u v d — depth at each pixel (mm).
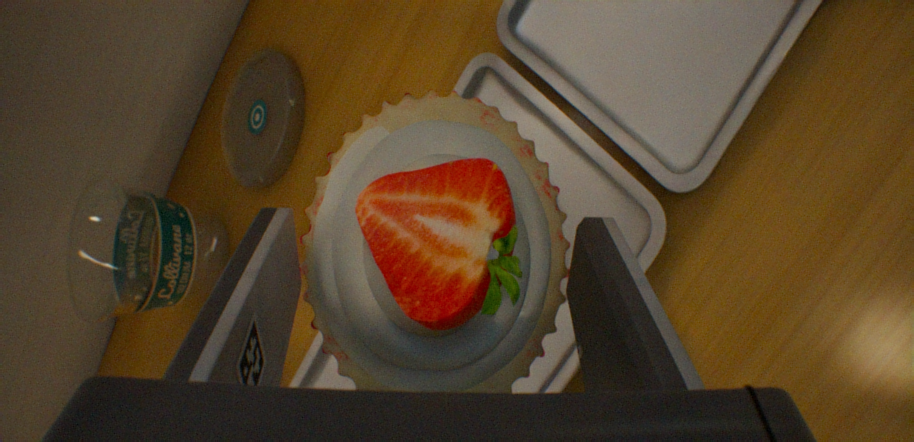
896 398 203
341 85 377
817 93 227
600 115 263
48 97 363
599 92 277
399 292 94
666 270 256
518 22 303
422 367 113
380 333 109
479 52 321
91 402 55
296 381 354
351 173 122
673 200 257
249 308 92
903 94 210
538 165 130
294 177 394
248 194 421
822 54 227
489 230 90
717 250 244
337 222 113
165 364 467
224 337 81
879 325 208
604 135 277
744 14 242
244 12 448
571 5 289
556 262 129
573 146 280
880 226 210
